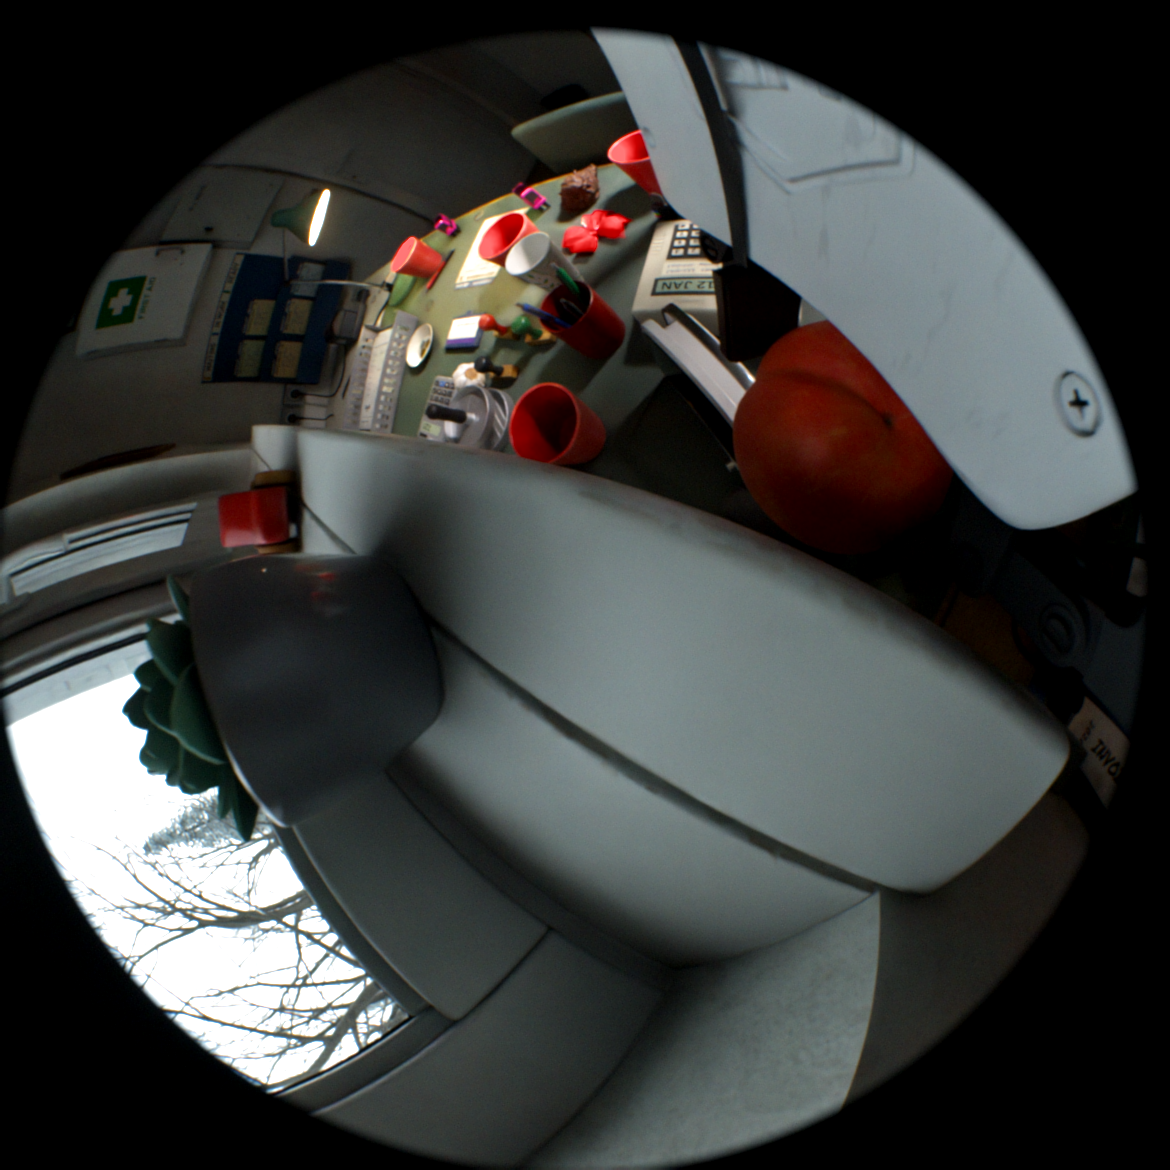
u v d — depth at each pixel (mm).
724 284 59
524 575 68
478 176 703
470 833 130
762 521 289
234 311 441
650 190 223
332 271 611
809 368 60
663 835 64
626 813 68
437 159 500
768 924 51
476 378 470
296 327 669
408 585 94
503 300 435
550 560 63
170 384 387
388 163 390
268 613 54
